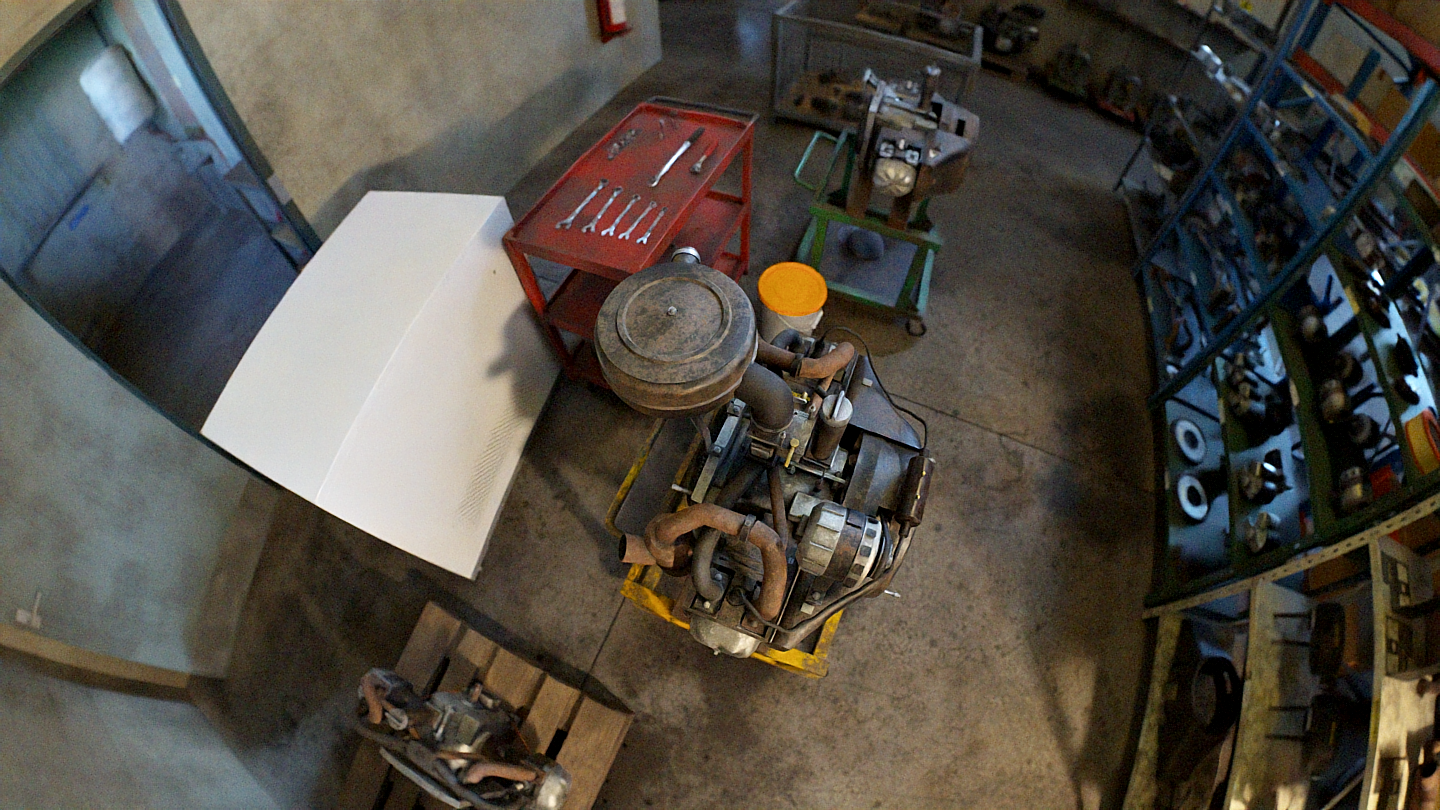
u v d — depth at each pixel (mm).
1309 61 1311
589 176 1454
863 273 2226
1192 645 1267
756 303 2304
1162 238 2195
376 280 1157
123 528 909
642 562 862
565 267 2420
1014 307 2337
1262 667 890
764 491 928
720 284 756
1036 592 1650
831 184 2770
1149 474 1879
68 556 652
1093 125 3519
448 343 1238
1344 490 799
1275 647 912
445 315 1199
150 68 1549
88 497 765
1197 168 2173
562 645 1566
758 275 2391
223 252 2693
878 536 713
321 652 1456
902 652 1567
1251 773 733
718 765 1383
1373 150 677
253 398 969
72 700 543
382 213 1305
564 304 1629
